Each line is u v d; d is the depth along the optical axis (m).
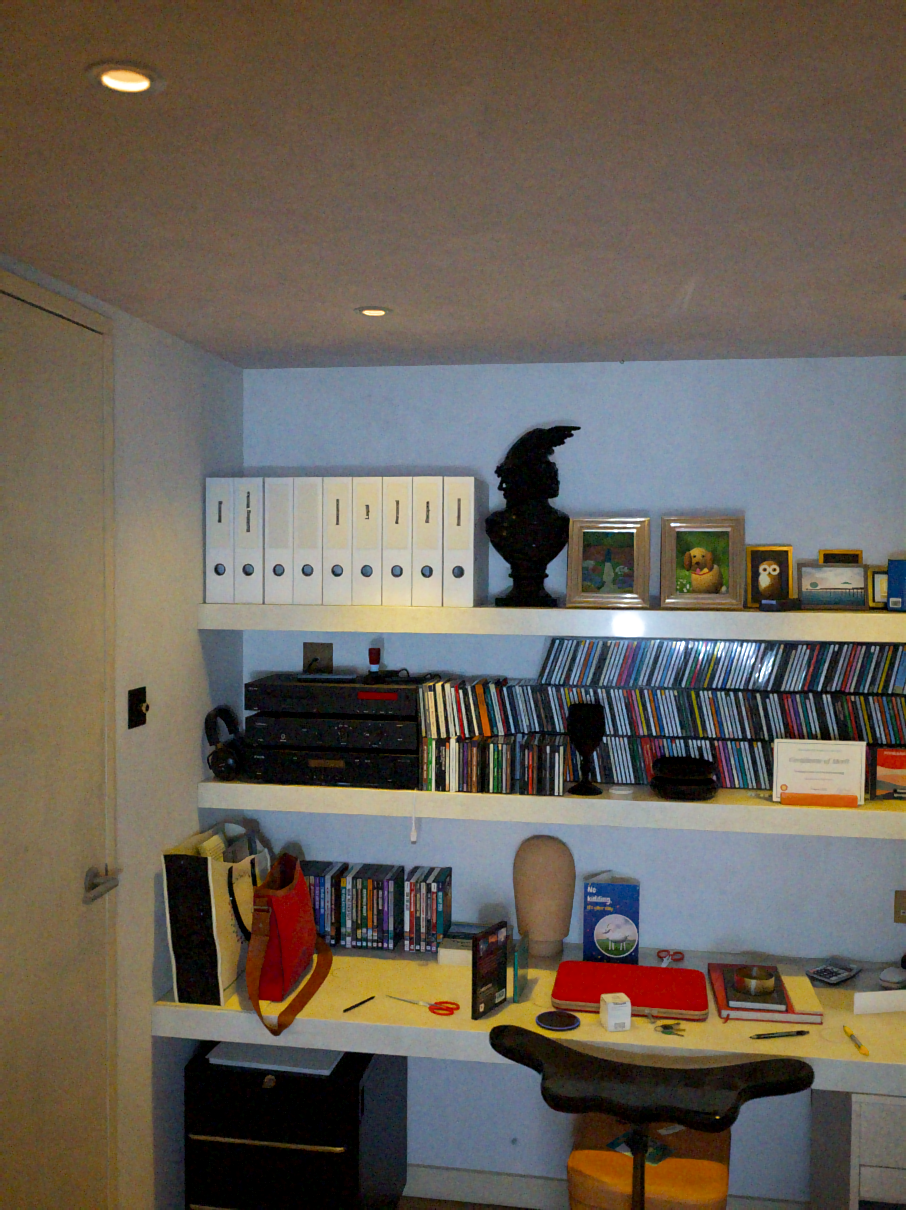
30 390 2.007
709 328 2.517
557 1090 2.156
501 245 1.866
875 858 2.892
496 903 3.058
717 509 2.921
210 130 1.373
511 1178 3.067
